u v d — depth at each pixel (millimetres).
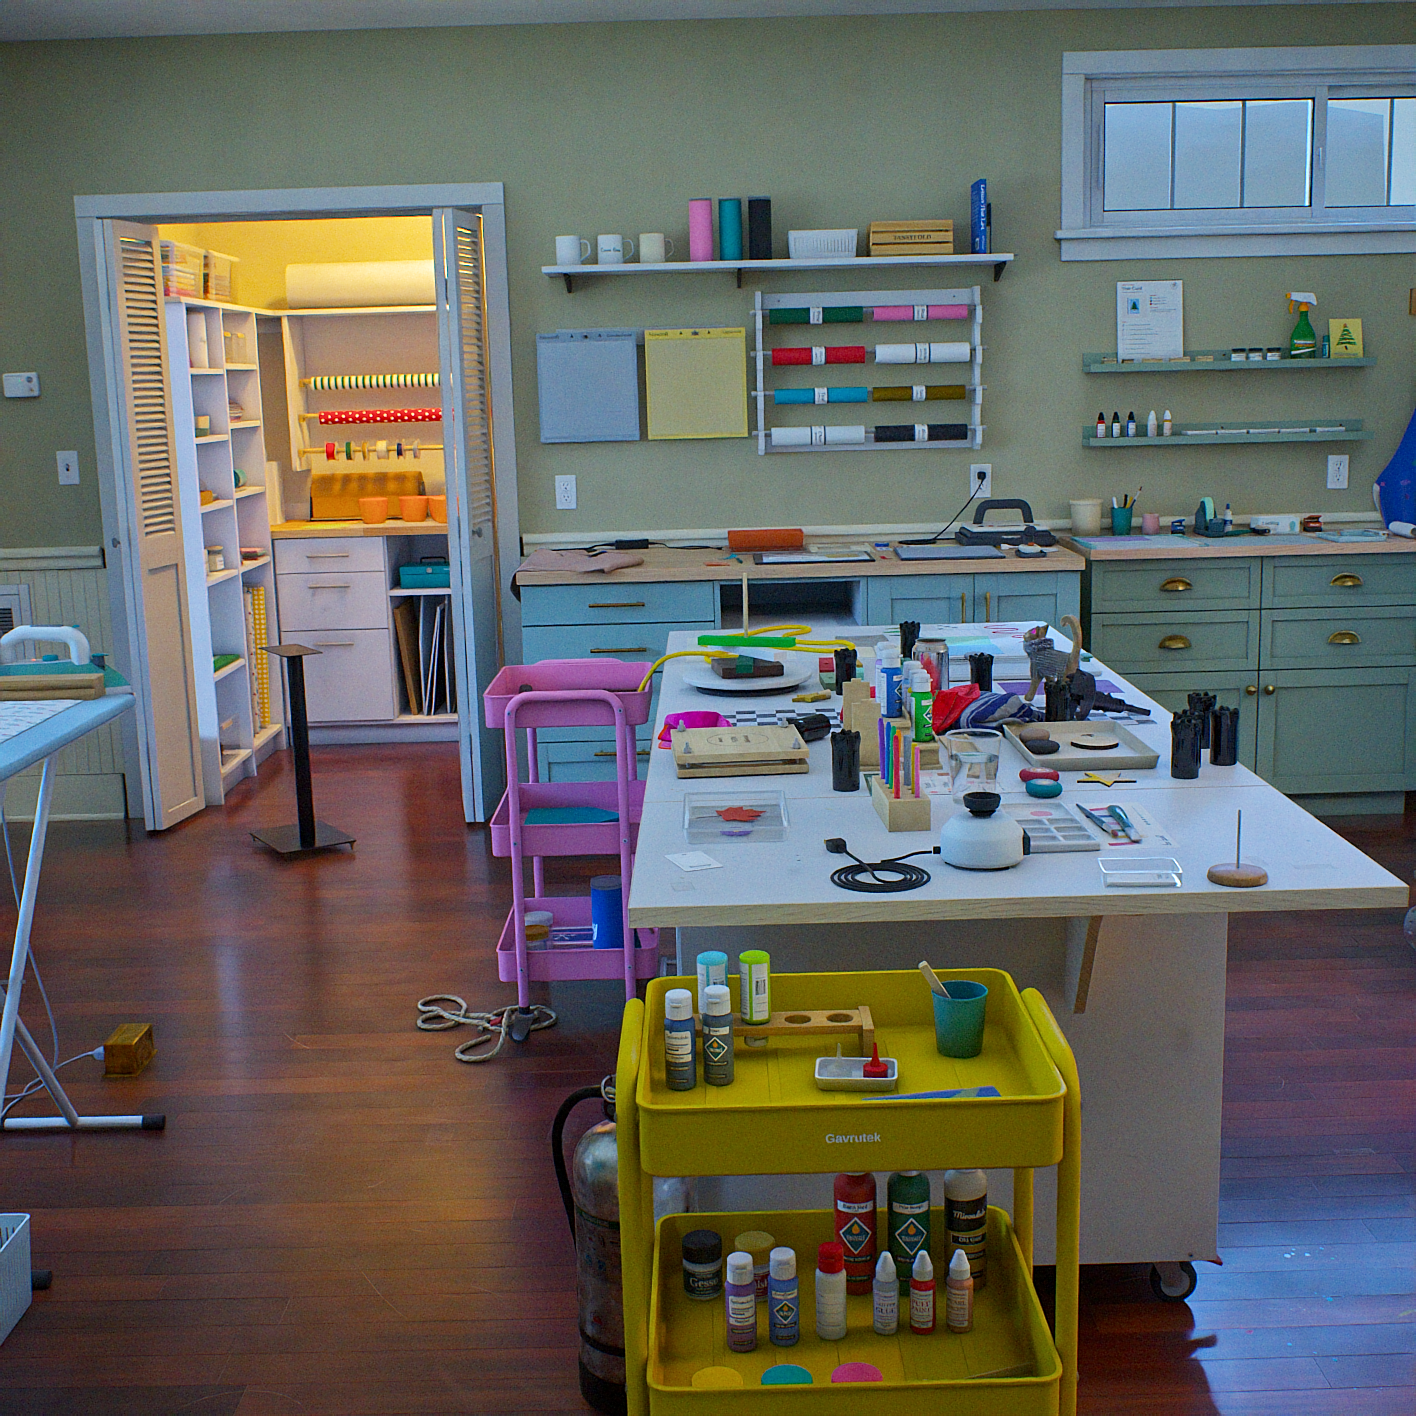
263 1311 2762
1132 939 2547
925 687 2625
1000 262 5562
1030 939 2547
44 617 5898
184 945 4612
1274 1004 3970
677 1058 1800
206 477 6407
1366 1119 3351
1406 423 5783
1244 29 5550
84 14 5205
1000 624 4104
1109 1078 2587
